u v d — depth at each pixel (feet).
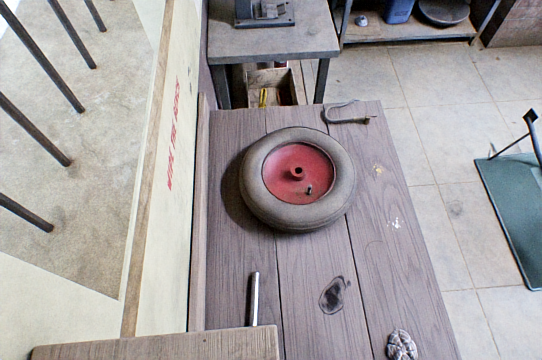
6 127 1.880
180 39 2.928
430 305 2.775
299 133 3.319
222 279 2.882
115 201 1.647
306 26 4.688
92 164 1.755
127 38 2.262
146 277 1.722
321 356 2.588
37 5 2.443
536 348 5.135
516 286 5.597
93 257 1.508
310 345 2.627
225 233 3.090
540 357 5.074
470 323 5.312
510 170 6.138
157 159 2.043
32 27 2.318
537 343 5.169
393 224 3.132
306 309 2.760
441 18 8.485
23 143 1.825
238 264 2.946
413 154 6.927
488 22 8.363
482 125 7.308
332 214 2.930
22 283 0.862
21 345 0.843
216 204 3.238
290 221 2.887
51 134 1.855
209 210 3.207
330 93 7.782
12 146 1.815
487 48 8.547
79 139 1.836
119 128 1.876
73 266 1.488
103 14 2.391
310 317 2.729
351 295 2.815
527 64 8.263
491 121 7.363
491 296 5.517
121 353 0.853
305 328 2.688
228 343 0.864
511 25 7.992
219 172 3.419
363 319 2.721
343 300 2.795
